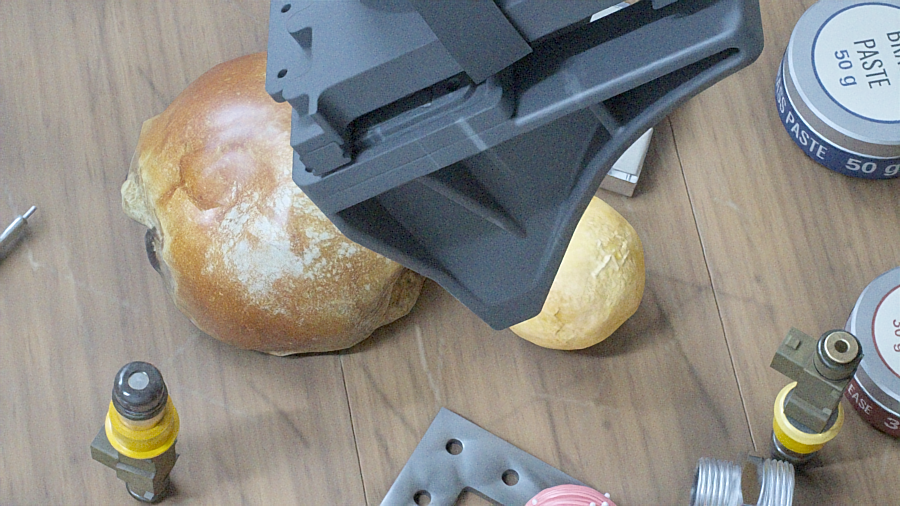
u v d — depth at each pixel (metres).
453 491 0.765
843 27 0.828
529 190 0.539
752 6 0.488
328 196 0.512
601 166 0.518
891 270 0.787
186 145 0.761
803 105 0.817
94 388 0.777
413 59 0.491
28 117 0.819
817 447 0.758
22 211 0.803
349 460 0.772
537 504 0.732
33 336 0.783
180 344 0.786
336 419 0.778
